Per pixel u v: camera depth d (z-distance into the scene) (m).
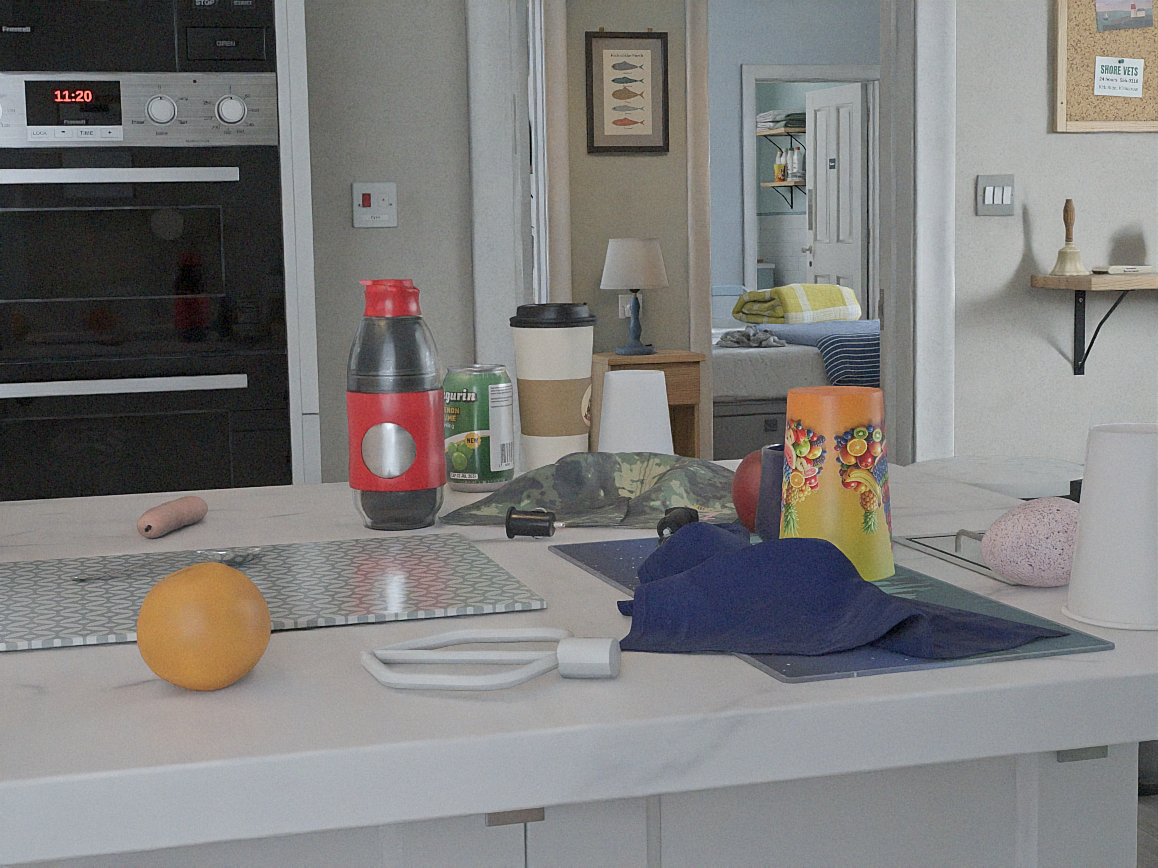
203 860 1.144
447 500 1.608
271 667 1.005
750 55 10.932
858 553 1.193
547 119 6.275
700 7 6.387
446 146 3.433
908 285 3.741
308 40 3.342
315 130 3.363
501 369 1.649
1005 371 3.813
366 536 1.427
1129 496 1.057
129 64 2.651
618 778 0.884
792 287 9.681
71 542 1.426
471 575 1.223
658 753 0.889
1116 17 3.782
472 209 3.441
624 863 1.214
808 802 1.257
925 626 0.979
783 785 1.251
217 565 0.957
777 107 13.019
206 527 1.486
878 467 1.200
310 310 2.764
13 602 1.162
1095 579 1.070
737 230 11.027
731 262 11.038
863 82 11.224
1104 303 3.861
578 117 6.319
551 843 1.198
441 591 1.171
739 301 10.004
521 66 6.404
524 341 1.674
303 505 1.595
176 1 2.660
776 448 1.332
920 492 1.601
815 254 12.078
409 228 3.430
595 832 1.206
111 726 0.890
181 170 2.643
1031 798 1.300
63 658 1.035
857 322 8.949
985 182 3.744
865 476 1.193
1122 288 3.597
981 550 1.187
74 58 2.629
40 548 1.401
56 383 2.626
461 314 3.476
